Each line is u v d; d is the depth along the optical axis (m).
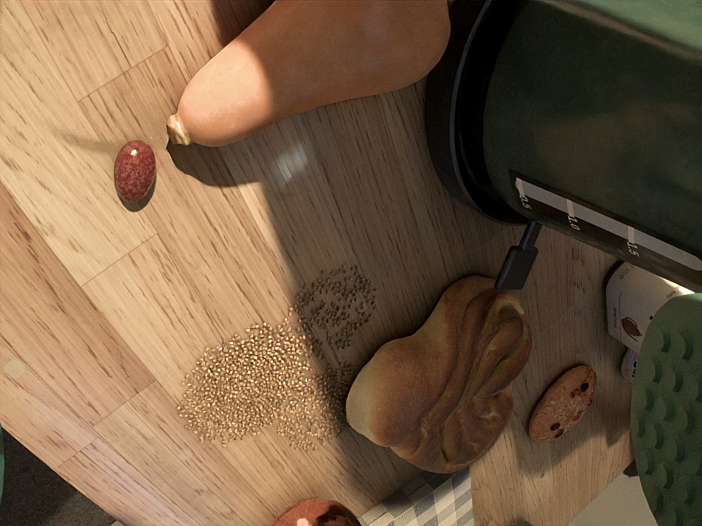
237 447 0.383
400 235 0.377
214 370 0.342
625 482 0.932
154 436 0.339
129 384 0.313
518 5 0.302
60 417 0.297
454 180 0.354
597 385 0.668
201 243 0.300
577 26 0.280
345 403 0.424
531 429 0.602
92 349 0.291
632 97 0.260
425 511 0.529
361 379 0.402
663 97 0.251
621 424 0.784
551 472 0.716
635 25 0.264
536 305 0.508
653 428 0.070
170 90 0.255
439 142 0.341
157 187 0.273
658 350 0.070
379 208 0.357
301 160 0.311
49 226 0.251
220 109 0.239
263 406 0.377
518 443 0.618
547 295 0.511
